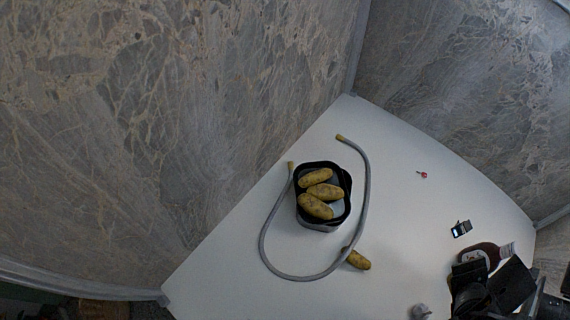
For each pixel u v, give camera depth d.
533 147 0.369
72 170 0.171
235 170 0.515
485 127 0.521
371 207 0.603
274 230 0.581
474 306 0.142
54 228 0.159
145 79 0.211
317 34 0.463
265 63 0.382
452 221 0.550
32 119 0.098
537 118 0.311
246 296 0.481
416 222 0.564
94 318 0.802
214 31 0.252
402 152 0.706
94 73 0.150
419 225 0.558
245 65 0.343
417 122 0.748
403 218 0.575
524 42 0.228
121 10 0.134
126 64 0.179
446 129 0.663
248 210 0.616
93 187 0.210
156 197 0.331
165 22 0.187
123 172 0.248
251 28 0.301
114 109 0.195
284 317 0.449
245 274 0.514
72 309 0.847
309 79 0.567
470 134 0.589
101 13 0.117
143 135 0.251
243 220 0.599
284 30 0.365
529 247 0.410
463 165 0.661
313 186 0.534
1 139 0.061
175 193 0.371
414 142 0.729
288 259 0.535
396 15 0.507
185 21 0.208
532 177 0.414
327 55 0.570
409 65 0.608
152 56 0.201
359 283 0.486
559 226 0.271
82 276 0.223
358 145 0.729
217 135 0.389
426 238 0.533
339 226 0.533
